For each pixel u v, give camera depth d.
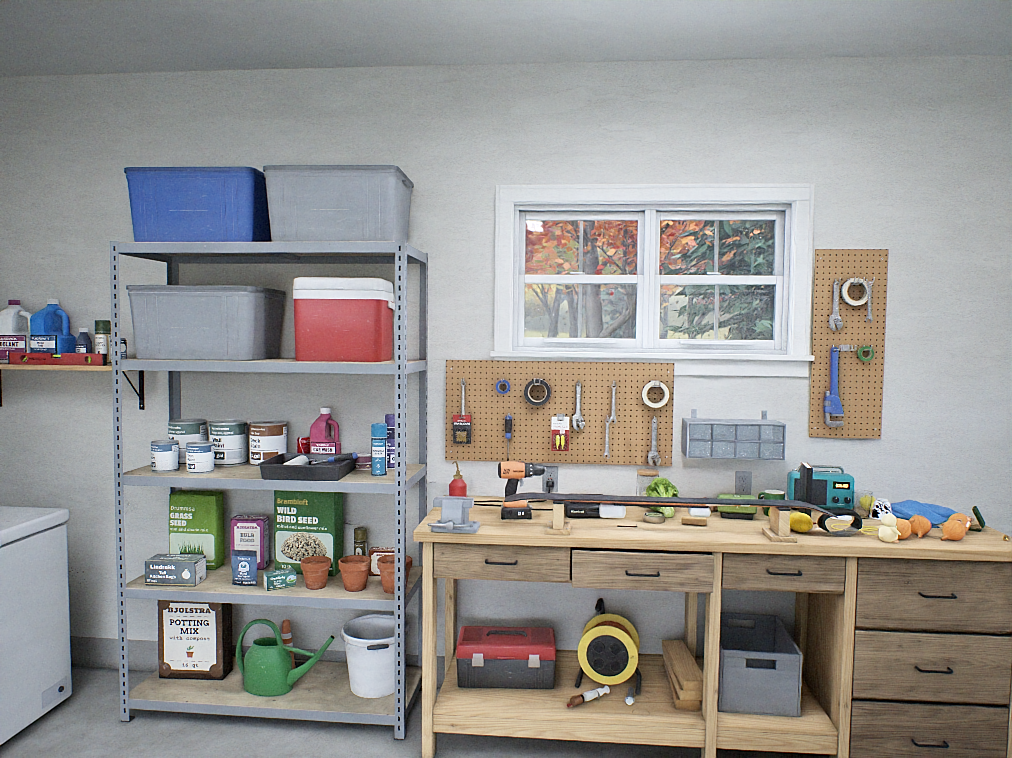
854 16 2.677
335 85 3.267
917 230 3.082
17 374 3.481
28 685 2.921
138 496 3.461
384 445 3.010
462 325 3.277
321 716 2.964
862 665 2.612
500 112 3.209
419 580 3.205
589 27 2.809
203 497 3.243
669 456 3.206
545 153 3.202
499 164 3.222
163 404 3.424
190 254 3.287
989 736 2.586
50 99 3.389
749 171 3.130
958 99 3.038
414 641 3.380
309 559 3.092
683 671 2.859
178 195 2.938
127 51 3.088
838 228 3.110
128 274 3.403
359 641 3.027
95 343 3.303
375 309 2.960
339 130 3.277
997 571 2.552
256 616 3.442
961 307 3.084
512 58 3.134
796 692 2.733
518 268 3.336
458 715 2.768
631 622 3.285
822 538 2.658
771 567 2.621
